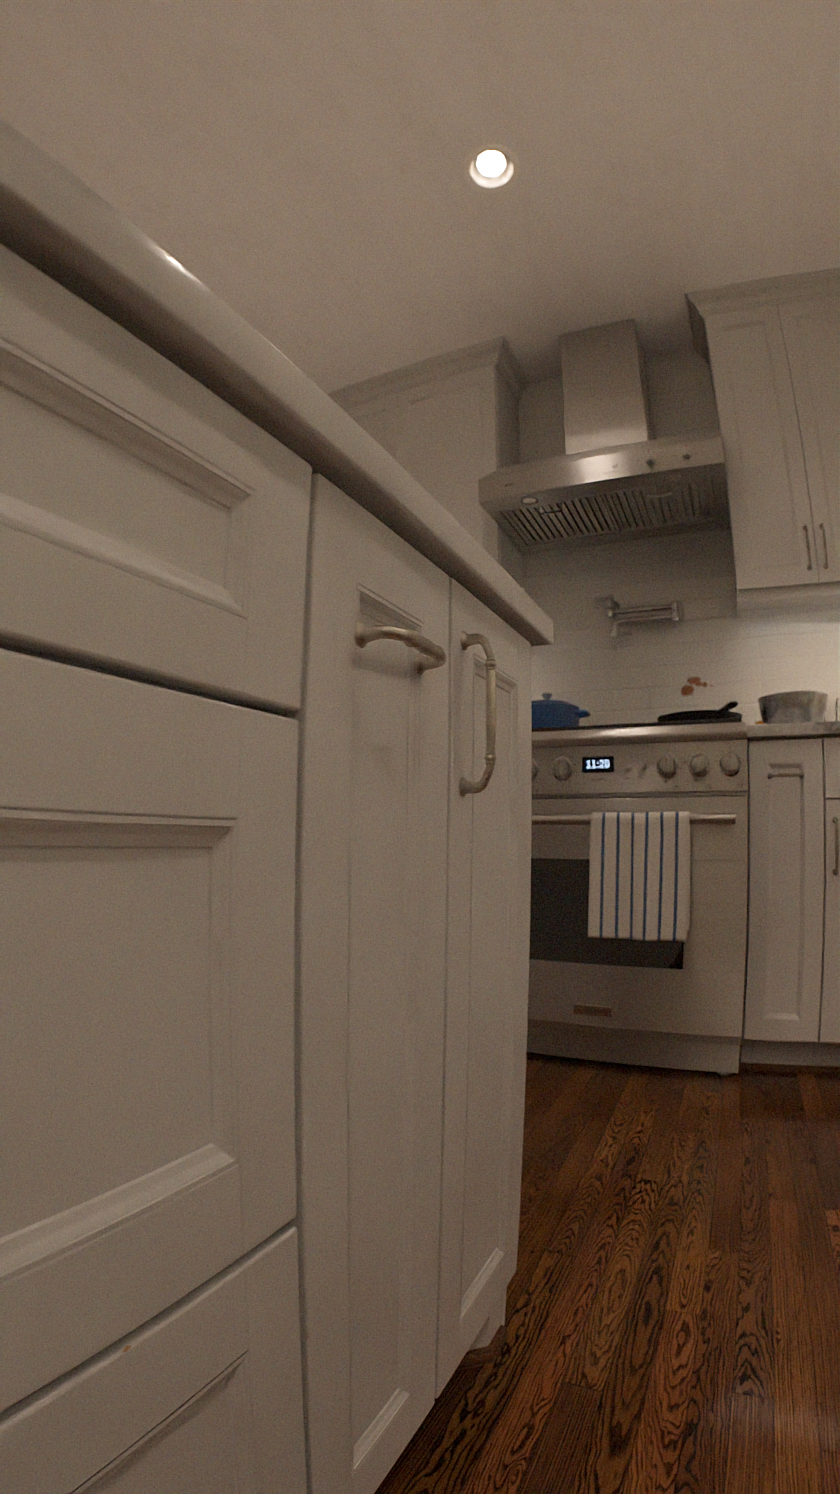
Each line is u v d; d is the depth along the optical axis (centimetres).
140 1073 29.6
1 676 23.4
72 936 26.8
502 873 76.6
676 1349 72.3
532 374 282.1
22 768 24.2
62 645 26.1
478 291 232.2
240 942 35.7
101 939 28.2
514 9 125.0
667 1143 136.0
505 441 269.9
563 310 239.1
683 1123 145.5
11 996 23.7
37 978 24.9
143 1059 29.8
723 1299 81.1
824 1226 94.2
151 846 31.1
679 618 248.8
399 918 54.0
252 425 37.5
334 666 45.2
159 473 32.0
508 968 77.3
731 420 213.4
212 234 200.5
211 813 34.2
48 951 25.6
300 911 41.2
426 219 198.0
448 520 59.3
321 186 183.7
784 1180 112.3
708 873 173.3
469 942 65.2
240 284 226.4
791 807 170.7
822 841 164.8
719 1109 151.0
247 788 36.9
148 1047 30.2
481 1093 69.6
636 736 185.0
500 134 163.4
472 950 67.9
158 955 31.3
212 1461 29.9
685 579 248.6
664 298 225.3
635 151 163.6
